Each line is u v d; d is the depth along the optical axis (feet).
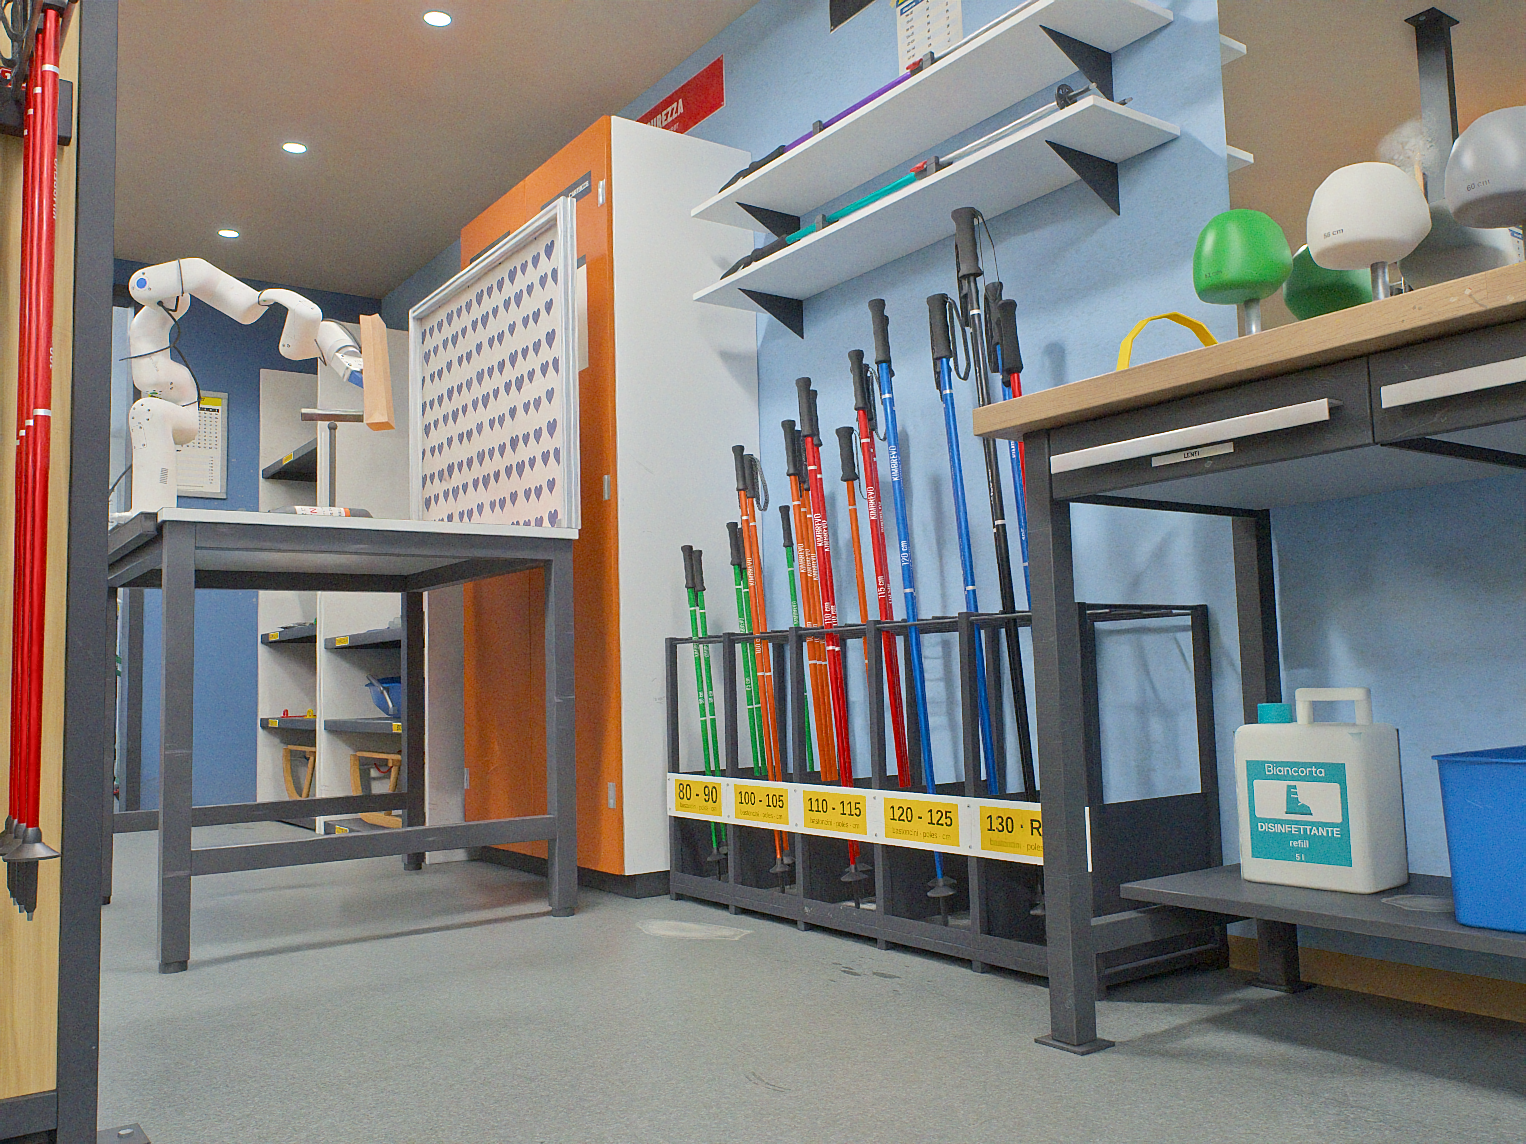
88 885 4.707
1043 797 5.807
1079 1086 5.128
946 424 8.210
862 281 9.949
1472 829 4.847
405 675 12.040
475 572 10.682
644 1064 5.593
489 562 10.440
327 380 15.844
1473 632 6.086
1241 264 6.396
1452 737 6.152
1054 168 7.959
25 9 4.433
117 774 20.707
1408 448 4.700
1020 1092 5.075
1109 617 7.466
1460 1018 5.951
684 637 10.387
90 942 4.695
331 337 9.844
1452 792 4.908
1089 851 6.504
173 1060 5.863
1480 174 5.346
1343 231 5.870
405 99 12.923
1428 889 5.704
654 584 10.266
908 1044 5.784
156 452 9.719
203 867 7.873
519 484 10.463
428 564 11.150
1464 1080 5.067
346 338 9.872
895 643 9.102
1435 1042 5.586
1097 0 7.341
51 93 4.109
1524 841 4.695
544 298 10.164
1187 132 7.507
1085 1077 5.240
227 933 8.978
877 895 7.856
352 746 15.438
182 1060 5.859
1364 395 4.611
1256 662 6.743
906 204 8.493
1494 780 4.782
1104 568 7.916
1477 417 4.284
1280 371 4.881
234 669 17.737
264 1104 5.194
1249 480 5.572
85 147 4.928
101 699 4.788
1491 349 4.253
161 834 7.800
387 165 14.528
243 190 15.127
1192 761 7.350
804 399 8.571
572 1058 5.715
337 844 8.352
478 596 12.253
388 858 12.792
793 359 10.668
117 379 26.964
